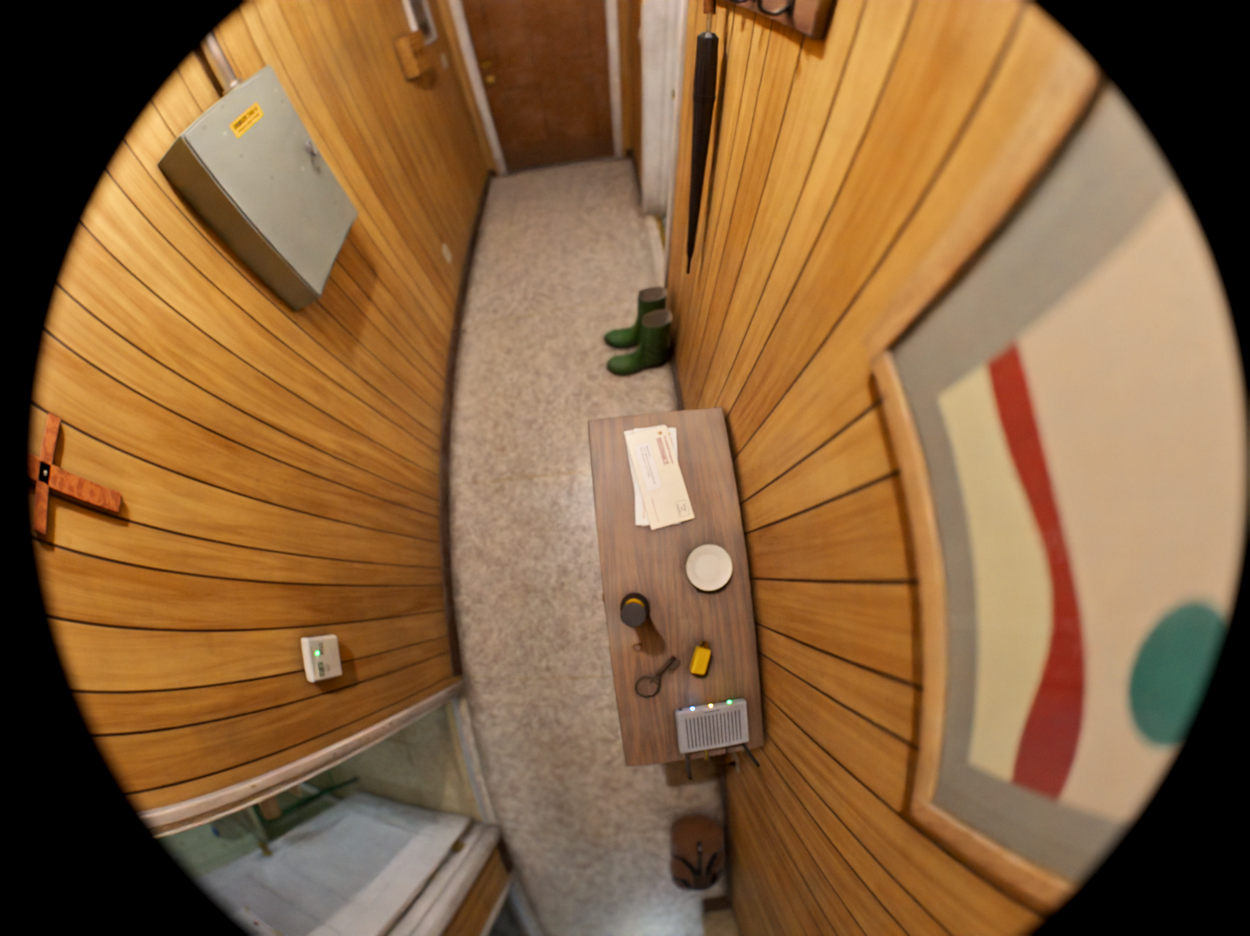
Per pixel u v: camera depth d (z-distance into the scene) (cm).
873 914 17.9
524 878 115.3
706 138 61.9
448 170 160.1
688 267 100.7
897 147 20.4
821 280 42.1
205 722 25.1
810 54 23.5
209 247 34.2
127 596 16.6
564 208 221.6
